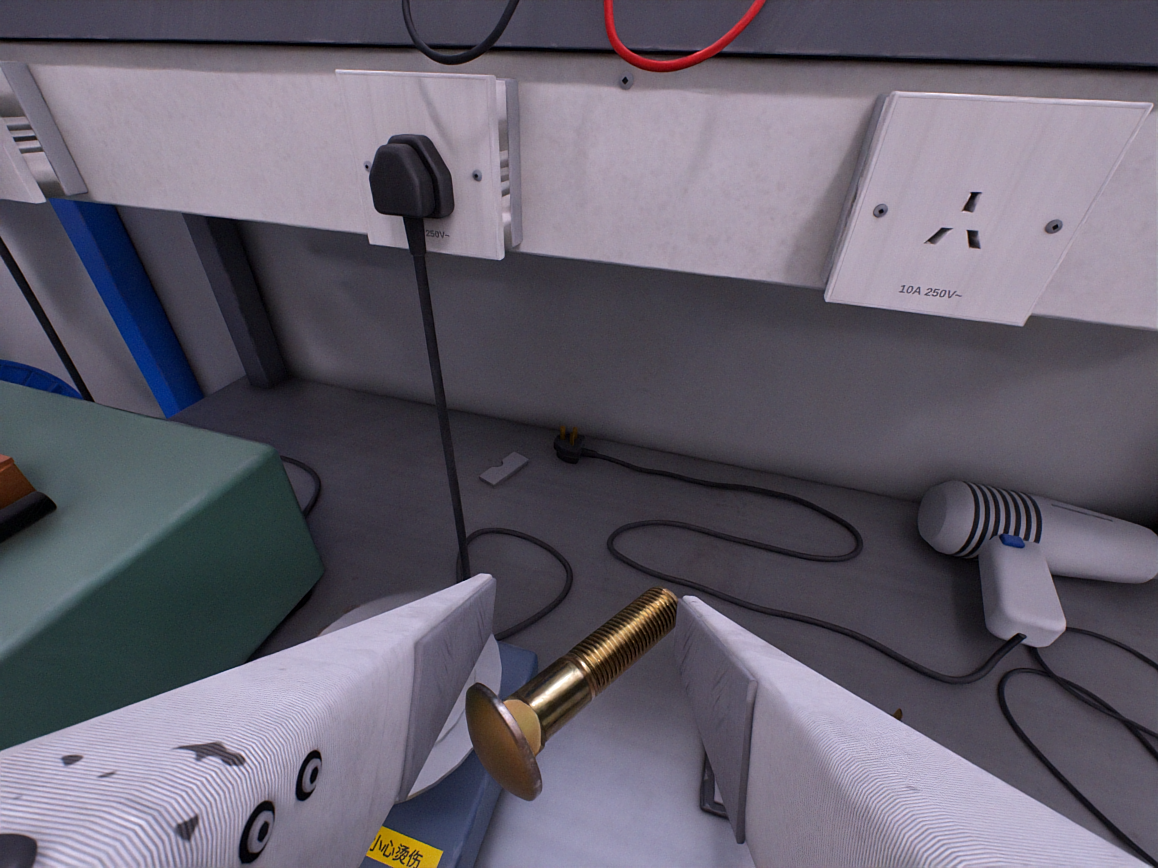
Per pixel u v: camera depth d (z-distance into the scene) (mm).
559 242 306
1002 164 196
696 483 619
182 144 344
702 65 238
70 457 362
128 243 742
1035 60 199
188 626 340
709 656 85
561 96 262
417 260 276
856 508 595
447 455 331
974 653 444
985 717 398
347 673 52
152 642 317
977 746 380
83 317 884
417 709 67
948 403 537
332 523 547
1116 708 407
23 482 317
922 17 201
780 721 57
